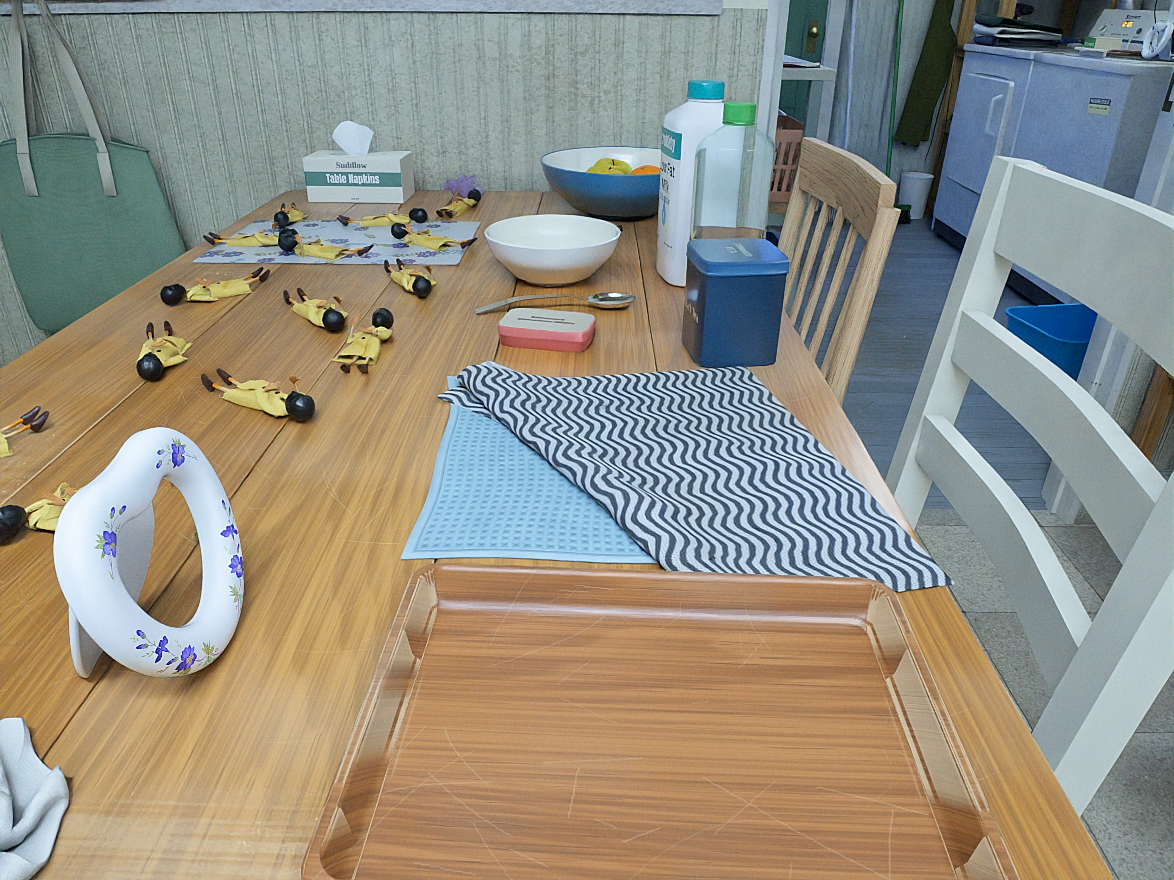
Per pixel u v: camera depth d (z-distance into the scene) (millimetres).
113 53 1427
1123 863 1126
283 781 367
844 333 1037
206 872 328
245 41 1416
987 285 740
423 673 417
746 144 1490
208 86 1452
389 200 1404
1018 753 385
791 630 449
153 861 331
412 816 344
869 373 2637
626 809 348
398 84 1448
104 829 344
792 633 447
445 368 781
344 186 1396
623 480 571
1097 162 2770
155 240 1515
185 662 397
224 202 1551
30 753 371
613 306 923
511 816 345
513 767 367
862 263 1001
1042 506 1946
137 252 1524
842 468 616
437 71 1438
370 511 563
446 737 381
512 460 626
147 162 1461
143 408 700
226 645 435
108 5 1381
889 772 366
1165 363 491
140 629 369
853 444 656
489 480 599
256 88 1453
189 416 688
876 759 372
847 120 4239
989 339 705
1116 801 1217
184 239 1586
